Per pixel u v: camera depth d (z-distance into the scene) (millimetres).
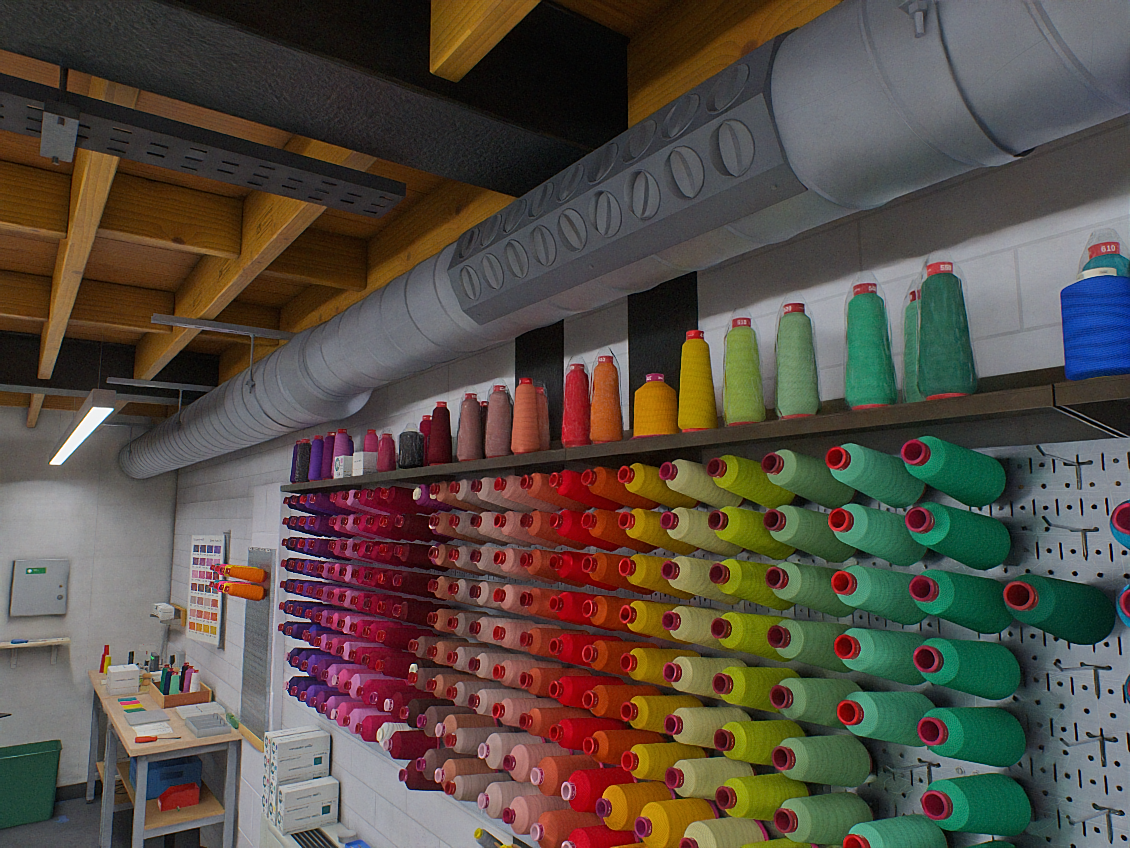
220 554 4277
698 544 1208
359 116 1138
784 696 1020
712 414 1192
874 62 755
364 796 2522
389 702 2030
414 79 1196
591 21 1286
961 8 688
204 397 3292
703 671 1165
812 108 820
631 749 1246
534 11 1252
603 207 1080
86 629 5305
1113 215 896
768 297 1303
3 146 1720
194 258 2456
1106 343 737
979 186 1025
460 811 2015
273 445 3701
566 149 1241
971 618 872
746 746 1060
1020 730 887
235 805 3789
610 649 1323
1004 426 976
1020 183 983
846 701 917
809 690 999
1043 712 899
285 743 2687
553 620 1641
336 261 2235
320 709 2436
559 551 1702
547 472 1797
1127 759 829
